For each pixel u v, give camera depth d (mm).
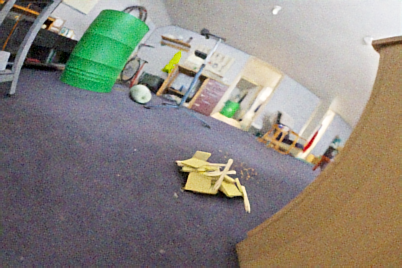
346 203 139
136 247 187
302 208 211
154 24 2596
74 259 93
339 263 63
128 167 438
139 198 332
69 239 128
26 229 81
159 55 3052
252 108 5286
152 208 318
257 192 641
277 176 1029
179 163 568
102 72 1056
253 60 3319
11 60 442
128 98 1441
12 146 201
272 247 191
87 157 375
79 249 120
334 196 168
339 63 1484
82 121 553
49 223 130
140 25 969
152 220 279
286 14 1130
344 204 141
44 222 124
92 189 279
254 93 5569
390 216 55
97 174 336
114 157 449
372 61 907
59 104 567
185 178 528
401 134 95
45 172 229
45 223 124
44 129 352
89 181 296
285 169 1383
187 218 331
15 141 221
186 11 1938
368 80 1292
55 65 995
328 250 99
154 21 2447
